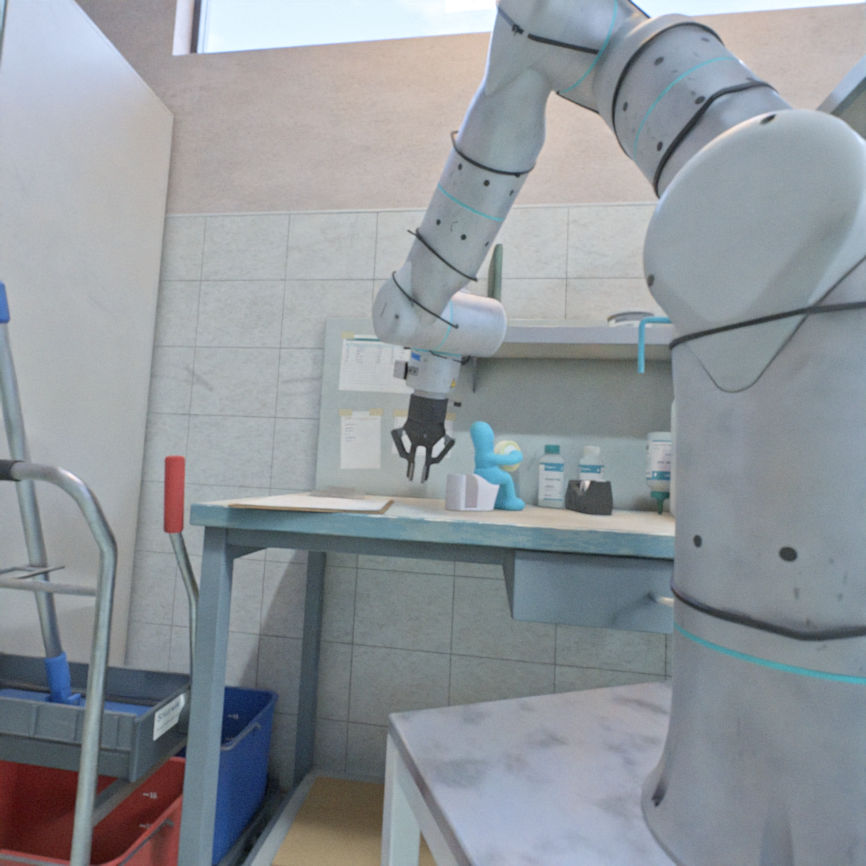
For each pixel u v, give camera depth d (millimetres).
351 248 1313
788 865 241
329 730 1222
